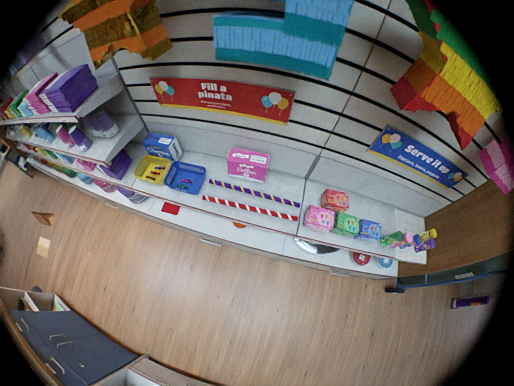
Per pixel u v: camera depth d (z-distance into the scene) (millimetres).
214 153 1032
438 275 854
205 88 625
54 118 499
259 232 1182
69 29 328
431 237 725
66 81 379
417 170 623
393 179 753
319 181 989
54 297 1029
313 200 954
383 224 899
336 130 644
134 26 263
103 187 1170
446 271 780
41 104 450
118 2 191
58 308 977
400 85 302
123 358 834
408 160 604
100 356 705
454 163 476
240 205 906
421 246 765
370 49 325
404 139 529
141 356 957
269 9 318
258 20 243
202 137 924
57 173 1365
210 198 919
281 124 703
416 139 502
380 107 475
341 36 223
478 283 869
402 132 509
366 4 220
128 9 215
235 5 322
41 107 475
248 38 283
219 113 742
